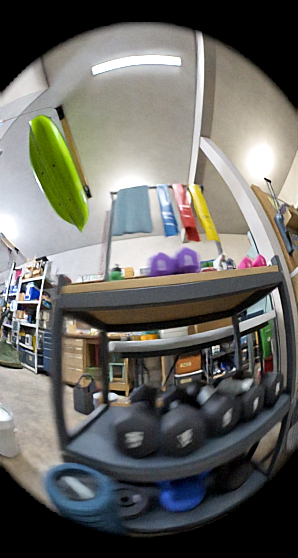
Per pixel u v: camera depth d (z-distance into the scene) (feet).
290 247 1.831
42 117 1.949
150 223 2.299
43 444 1.210
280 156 3.446
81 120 3.957
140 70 2.202
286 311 0.704
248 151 4.661
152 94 3.327
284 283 0.766
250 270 0.869
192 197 2.658
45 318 9.291
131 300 0.885
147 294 0.889
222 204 8.799
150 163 6.673
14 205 6.468
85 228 10.576
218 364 7.522
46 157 3.155
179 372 6.836
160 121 4.560
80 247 12.515
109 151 5.831
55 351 0.796
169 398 1.216
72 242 11.752
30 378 5.187
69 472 0.309
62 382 0.772
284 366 1.363
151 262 1.063
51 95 2.040
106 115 4.082
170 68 2.006
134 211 2.439
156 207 9.486
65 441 0.536
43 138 2.530
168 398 1.217
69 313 1.065
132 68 2.086
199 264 0.989
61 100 2.577
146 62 1.766
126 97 3.417
